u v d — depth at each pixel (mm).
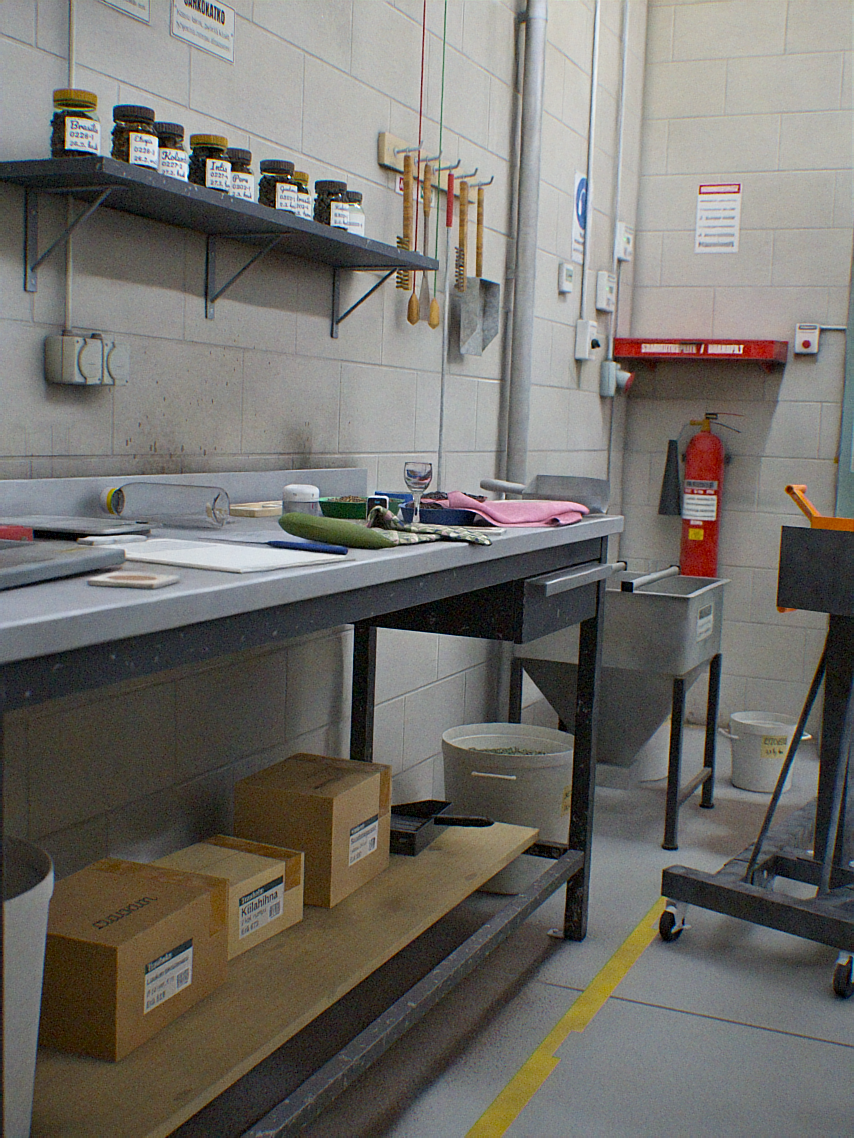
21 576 1319
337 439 2944
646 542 5038
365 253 2628
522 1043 2371
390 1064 2275
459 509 2314
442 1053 2322
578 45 4210
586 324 4381
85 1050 1799
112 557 1481
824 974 2725
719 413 4790
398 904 2415
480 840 2806
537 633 2441
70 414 2118
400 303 3180
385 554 1799
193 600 1357
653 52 4880
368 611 1792
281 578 1517
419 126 3120
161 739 2417
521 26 3753
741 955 2810
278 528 2151
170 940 1892
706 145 4831
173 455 2383
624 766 3737
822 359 4729
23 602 1229
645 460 5014
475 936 2336
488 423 3756
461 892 2501
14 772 2062
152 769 2398
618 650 3527
